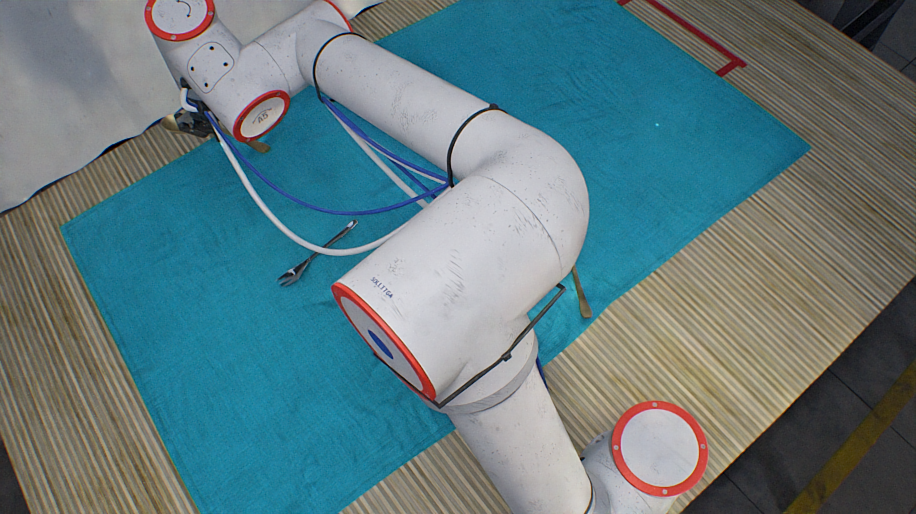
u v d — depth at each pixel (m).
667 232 1.124
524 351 0.495
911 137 1.219
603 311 1.054
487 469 0.589
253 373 1.021
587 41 1.369
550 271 0.478
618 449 0.735
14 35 0.990
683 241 1.114
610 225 1.135
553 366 1.011
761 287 1.065
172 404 0.998
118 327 1.069
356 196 1.185
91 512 0.918
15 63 1.021
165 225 1.170
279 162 1.232
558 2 1.437
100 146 1.259
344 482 0.932
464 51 1.365
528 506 0.611
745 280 1.073
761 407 0.965
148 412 0.994
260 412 0.988
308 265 1.116
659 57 1.340
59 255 1.148
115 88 1.181
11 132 1.099
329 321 1.062
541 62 1.341
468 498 0.917
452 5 1.443
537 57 1.349
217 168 1.232
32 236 1.173
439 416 0.977
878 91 1.282
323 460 0.949
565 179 0.489
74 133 1.192
